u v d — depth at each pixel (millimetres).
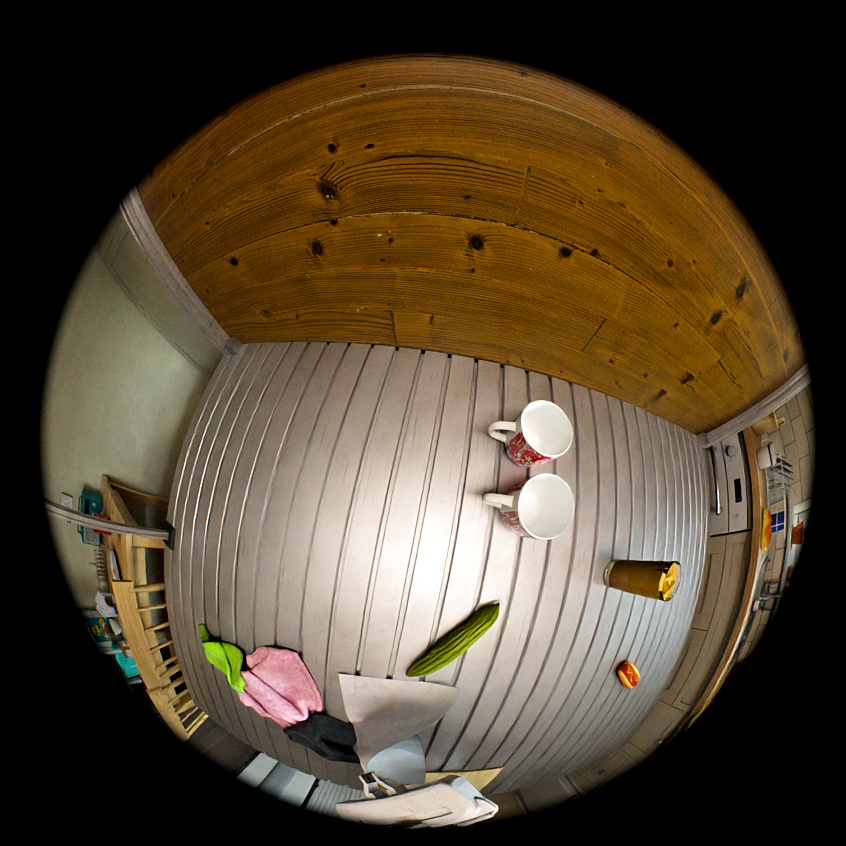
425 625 268
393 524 323
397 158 105
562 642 244
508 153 82
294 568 290
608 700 146
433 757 126
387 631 263
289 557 296
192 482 325
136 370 440
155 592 436
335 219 183
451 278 269
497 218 168
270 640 233
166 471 756
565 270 205
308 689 196
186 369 835
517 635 258
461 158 101
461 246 217
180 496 310
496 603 280
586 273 195
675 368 252
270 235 188
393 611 276
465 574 298
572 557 305
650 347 248
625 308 213
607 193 80
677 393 302
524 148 70
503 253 213
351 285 298
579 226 139
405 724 144
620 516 321
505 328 338
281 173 94
